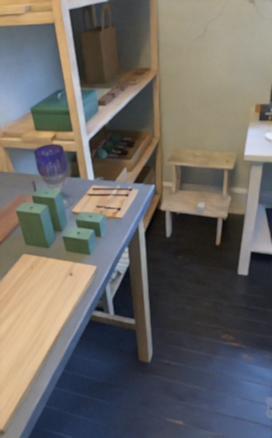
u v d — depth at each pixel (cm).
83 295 79.0
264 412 139.0
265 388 146.8
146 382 152.8
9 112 154.7
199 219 249.0
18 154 164.1
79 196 115.3
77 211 106.8
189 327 174.6
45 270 84.7
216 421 137.6
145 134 228.8
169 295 192.8
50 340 68.0
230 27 193.2
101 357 164.5
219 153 224.6
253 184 169.7
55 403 148.3
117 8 205.5
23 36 157.7
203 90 215.6
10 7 110.6
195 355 161.7
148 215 236.3
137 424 138.9
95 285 81.4
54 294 78.0
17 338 69.0
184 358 160.9
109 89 182.8
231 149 230.4
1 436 55.6
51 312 73.8
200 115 224.5
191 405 143.4
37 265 86.4
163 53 211.1
